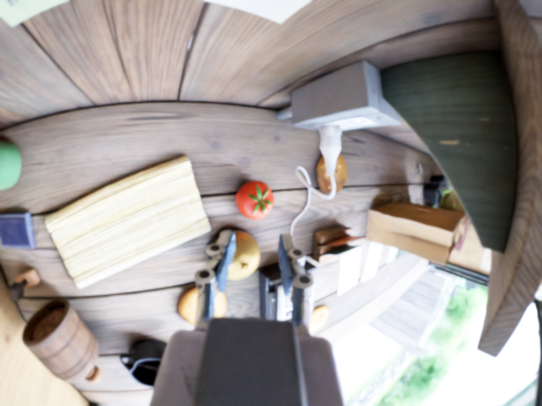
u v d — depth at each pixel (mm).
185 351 64
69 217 180
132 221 233
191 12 77
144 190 234
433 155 119
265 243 352
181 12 75
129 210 230
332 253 379
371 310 653
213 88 215
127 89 169
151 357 222
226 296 332
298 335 90
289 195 359
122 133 211
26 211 143
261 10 83
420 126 124
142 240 243
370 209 493
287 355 50
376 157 477
